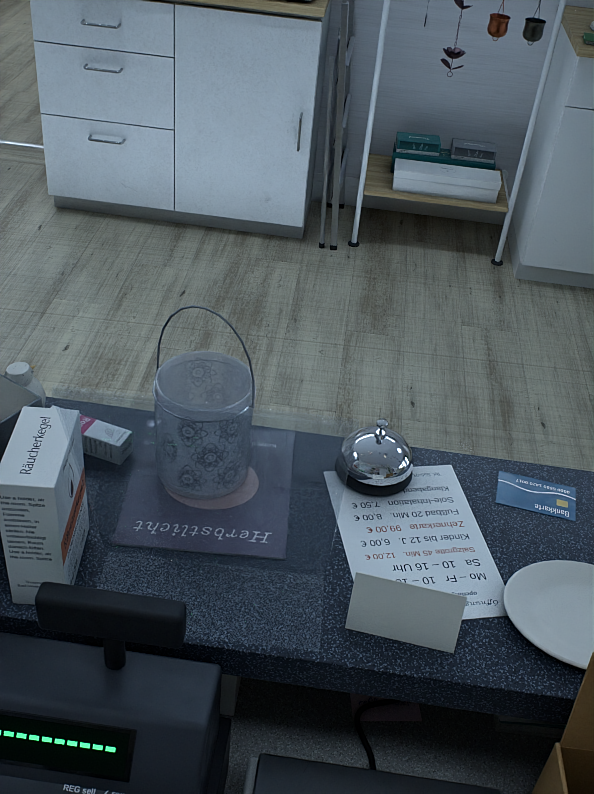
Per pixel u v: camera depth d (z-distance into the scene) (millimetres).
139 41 3096
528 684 777
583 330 3188
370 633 805
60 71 3192
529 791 911
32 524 735
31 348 2821
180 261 3334
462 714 976
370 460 932
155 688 734
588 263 3310
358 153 3699
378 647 795
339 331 3049
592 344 3120
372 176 3497
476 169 3418
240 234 3543
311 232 3608
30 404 819
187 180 3394
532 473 999
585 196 3154
